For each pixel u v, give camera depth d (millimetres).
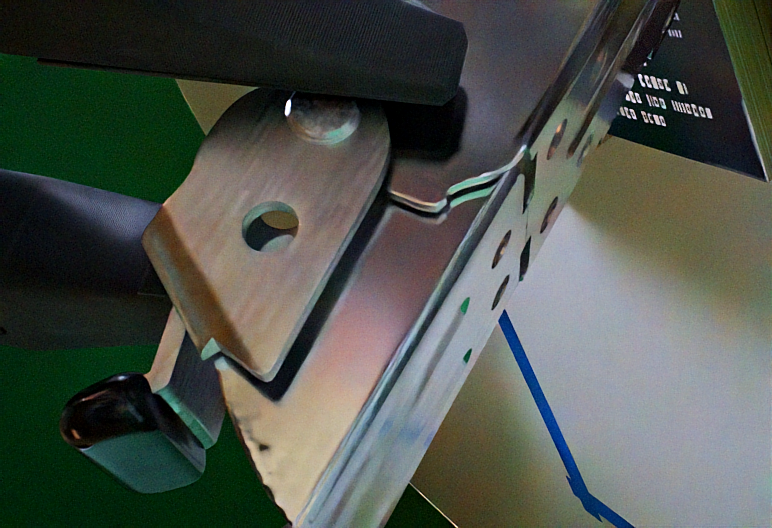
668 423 530
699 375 474
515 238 176
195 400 165
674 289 449
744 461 485
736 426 472
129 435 149
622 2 176
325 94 156
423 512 1150
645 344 501
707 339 449
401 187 156
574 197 476
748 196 369
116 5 143
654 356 500
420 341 149
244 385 144
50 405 1016
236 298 143
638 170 419
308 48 148
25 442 1010
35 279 210
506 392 718
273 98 158
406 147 159
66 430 148
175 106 1024
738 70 256
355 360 146
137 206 220
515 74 165
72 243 214
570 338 572
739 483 502
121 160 1007
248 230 156
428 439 180
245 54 148
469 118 161
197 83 951
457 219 157
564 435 670
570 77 166
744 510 514
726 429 482
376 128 155
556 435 681
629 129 310
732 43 253
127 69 155
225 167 152
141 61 151
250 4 148
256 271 145
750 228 378
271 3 149
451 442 925
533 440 728
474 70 166
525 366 656
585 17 171
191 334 144
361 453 142
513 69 166
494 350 689
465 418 842
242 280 144
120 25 146
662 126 294
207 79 155
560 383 623
